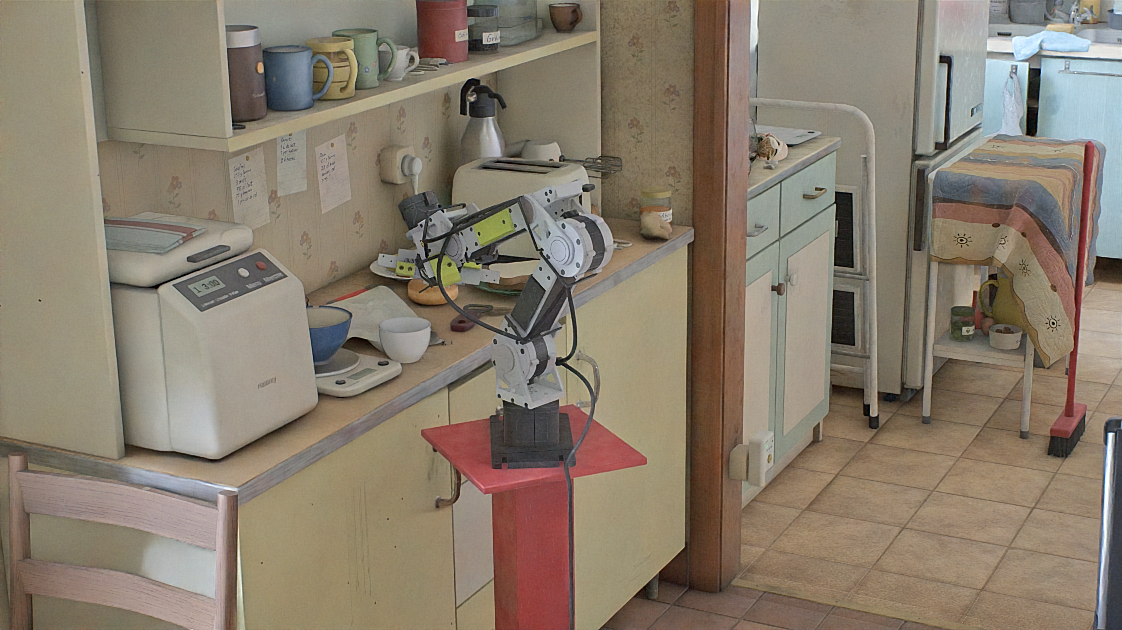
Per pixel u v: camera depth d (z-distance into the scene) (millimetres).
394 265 2916
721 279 3781
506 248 3433
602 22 3758
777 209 4296
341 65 2923
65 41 2335
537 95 3813
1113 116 6158
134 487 2352
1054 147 5120
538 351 2679
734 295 3846
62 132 2381
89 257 2420
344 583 2697
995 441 4885
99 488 2376
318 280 3332
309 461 2548
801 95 5047
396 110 3504
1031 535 4281
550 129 3820
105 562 2568
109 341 2454
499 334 2696
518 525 2719
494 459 2656
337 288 3333
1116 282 6385
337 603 2686
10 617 2456
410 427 2816
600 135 3785
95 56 2696
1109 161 6206
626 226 3763
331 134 3311
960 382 5361
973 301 5101
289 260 3240
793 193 4387
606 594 3605
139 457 2511
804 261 4521
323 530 2626
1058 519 4371
